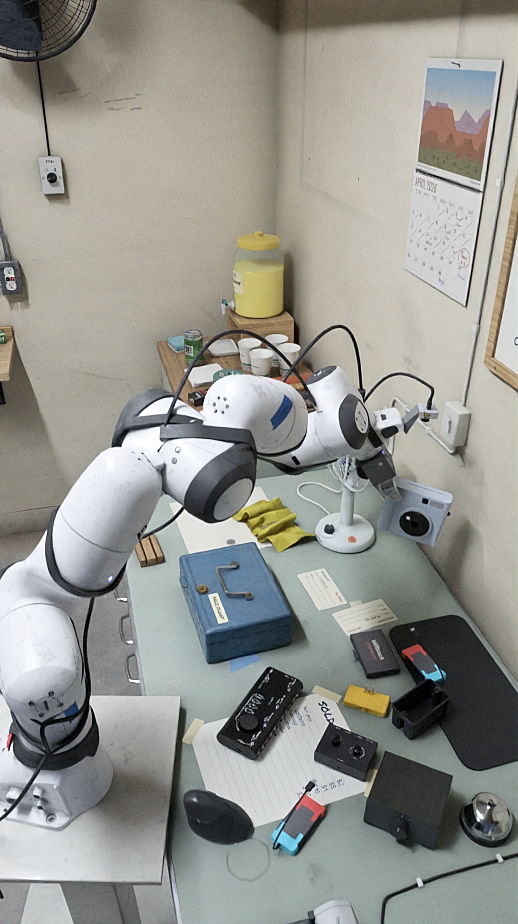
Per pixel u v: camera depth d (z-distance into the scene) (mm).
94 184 2304
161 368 2717
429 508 1368
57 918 1610
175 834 1053
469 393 1376
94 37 2080
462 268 1325
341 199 1890
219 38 2170
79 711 907
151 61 2155
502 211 1183
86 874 969
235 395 909
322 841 1044
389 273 1660
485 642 1401
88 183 2298
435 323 1473
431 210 1409
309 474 1953
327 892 977
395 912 952
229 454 864
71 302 2491
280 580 1567
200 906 960
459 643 1393
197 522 1756
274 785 1126
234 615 1348
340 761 1132
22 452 2749
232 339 2575
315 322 2250
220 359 2411
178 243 2481
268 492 1874
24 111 2137
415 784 1058
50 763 989
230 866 1010
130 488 822
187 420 890
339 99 1804
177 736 1209
